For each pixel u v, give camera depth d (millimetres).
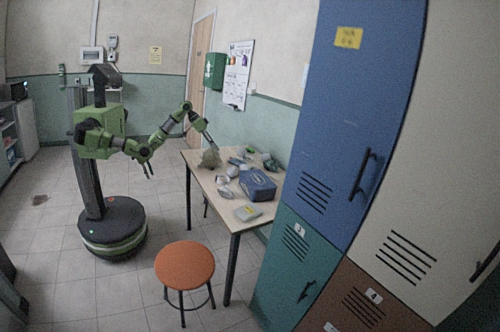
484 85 205
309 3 1001
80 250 1118
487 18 171
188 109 947
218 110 2182
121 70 2683
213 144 1024
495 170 199
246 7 1563
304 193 595
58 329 572
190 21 2943
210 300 1064
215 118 2269
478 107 219
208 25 2348
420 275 303
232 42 1782
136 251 1240
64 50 2074
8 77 1656
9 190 1311
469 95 230
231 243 834
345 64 441
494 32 168
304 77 1112
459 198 254
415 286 308
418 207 321
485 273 191
